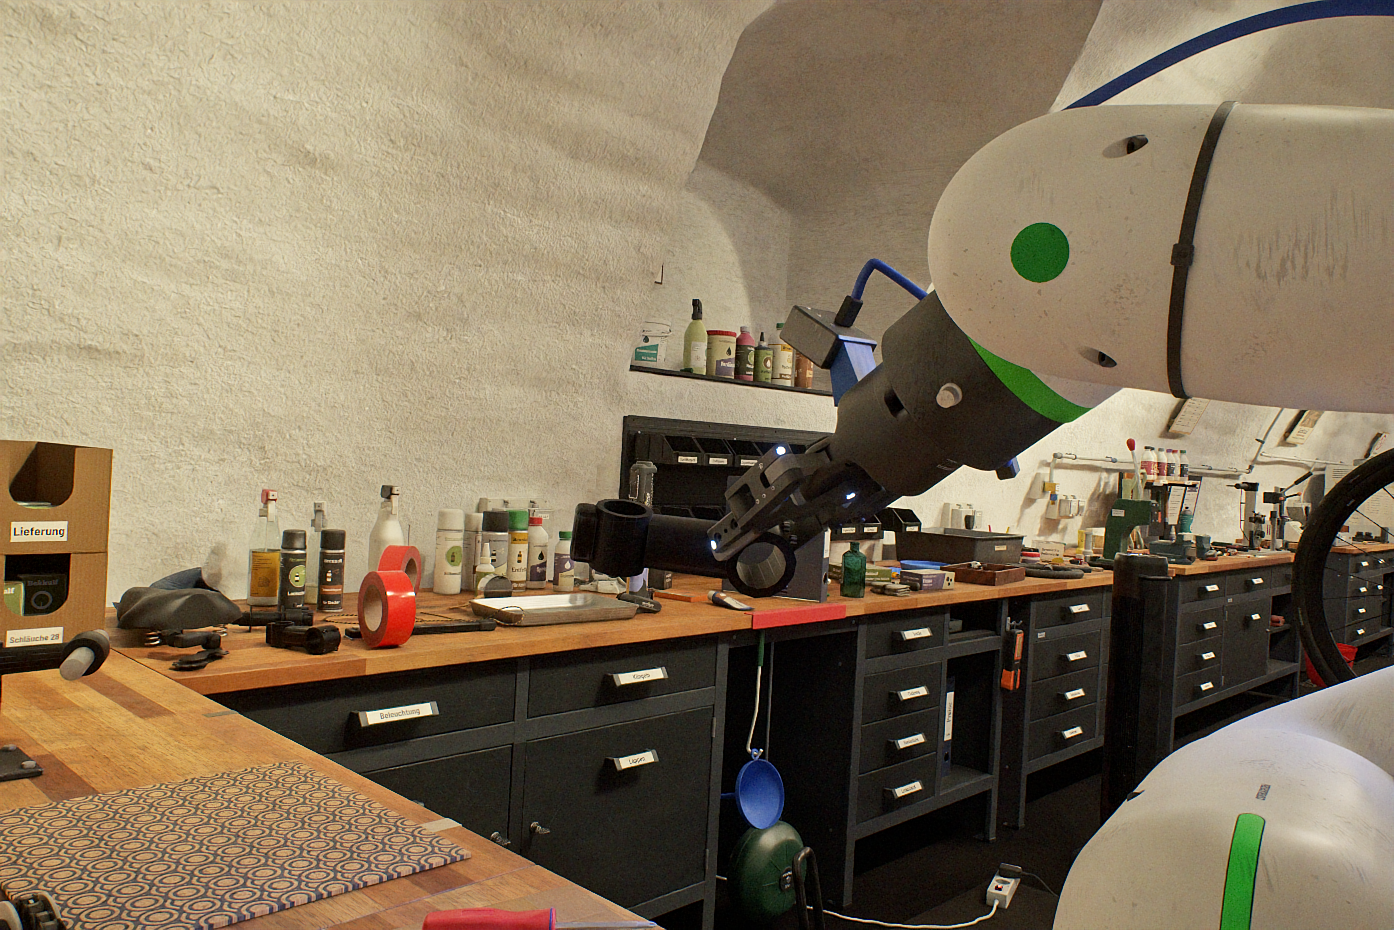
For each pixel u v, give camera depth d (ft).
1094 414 17.143
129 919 2.565
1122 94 11.699
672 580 10.129
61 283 6.501
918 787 9.974
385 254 7.826
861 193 13.059
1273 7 11.370
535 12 7.497
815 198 13.386
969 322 1.315
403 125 7.406
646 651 7.510
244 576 7.914
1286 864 1.062
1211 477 22.122
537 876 2.992
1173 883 1.094
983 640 10.990
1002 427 1.778
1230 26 1.302
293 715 5.651
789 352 12.062
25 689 4.746
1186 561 15.435
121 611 6.276
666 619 7.737
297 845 3.082
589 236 8.939
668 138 8.848
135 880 2.786
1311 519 7.967
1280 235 1.074
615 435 10.142
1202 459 21.413
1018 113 11.537
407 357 8.318
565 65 7.891
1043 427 1.793
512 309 8.813
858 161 12.687
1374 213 1.035
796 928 8.967
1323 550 7.923
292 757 3.966
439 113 7.535
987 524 15.808
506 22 7.419
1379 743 1.528
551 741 6.926
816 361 2.076
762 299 13.587
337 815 3.343
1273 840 1.089
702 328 11.041
